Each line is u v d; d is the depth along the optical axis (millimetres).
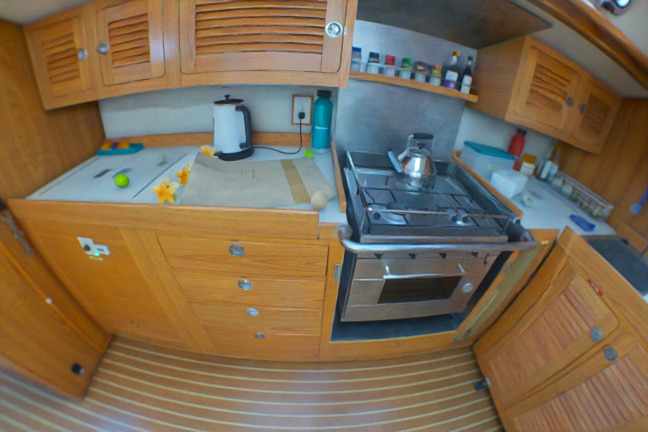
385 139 1049
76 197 525
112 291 668
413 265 695
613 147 732
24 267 464
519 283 825
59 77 467
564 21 388
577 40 444
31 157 484
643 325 316
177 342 885
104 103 798
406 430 798
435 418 839
